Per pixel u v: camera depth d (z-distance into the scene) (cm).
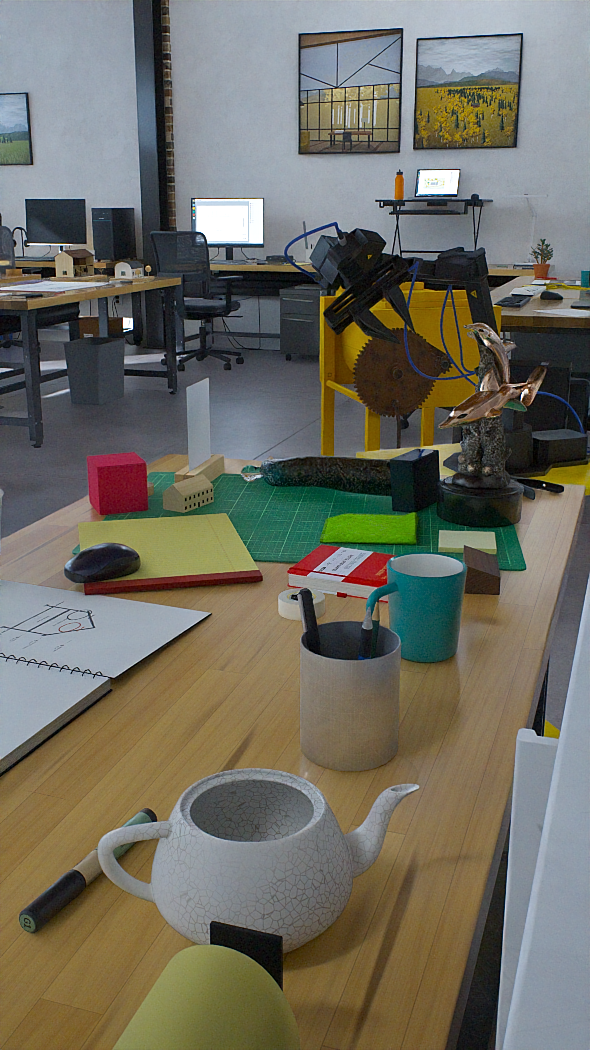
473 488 150.5
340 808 80.8
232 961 50.7
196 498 159.6
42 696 96.3
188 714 95.8
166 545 140.4
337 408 645.5
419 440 557.3
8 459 517.6
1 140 934.2
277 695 99.5
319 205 861.7
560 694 267.9
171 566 132.3
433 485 159.6
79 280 652.8
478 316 196.1
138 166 902.2
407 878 72.4
